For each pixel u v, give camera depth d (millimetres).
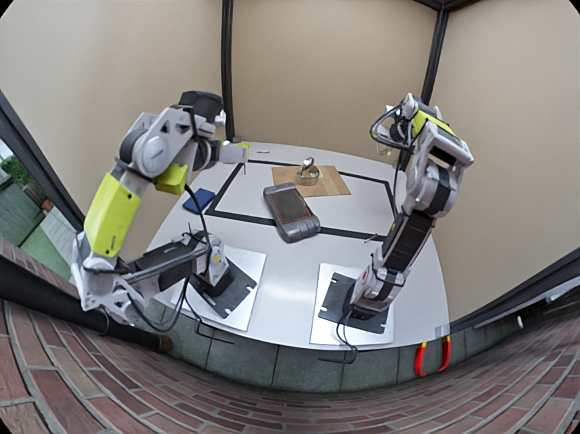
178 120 149
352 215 635
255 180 735
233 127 909
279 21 443
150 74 279
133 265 197
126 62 177
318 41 512
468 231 370
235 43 539
